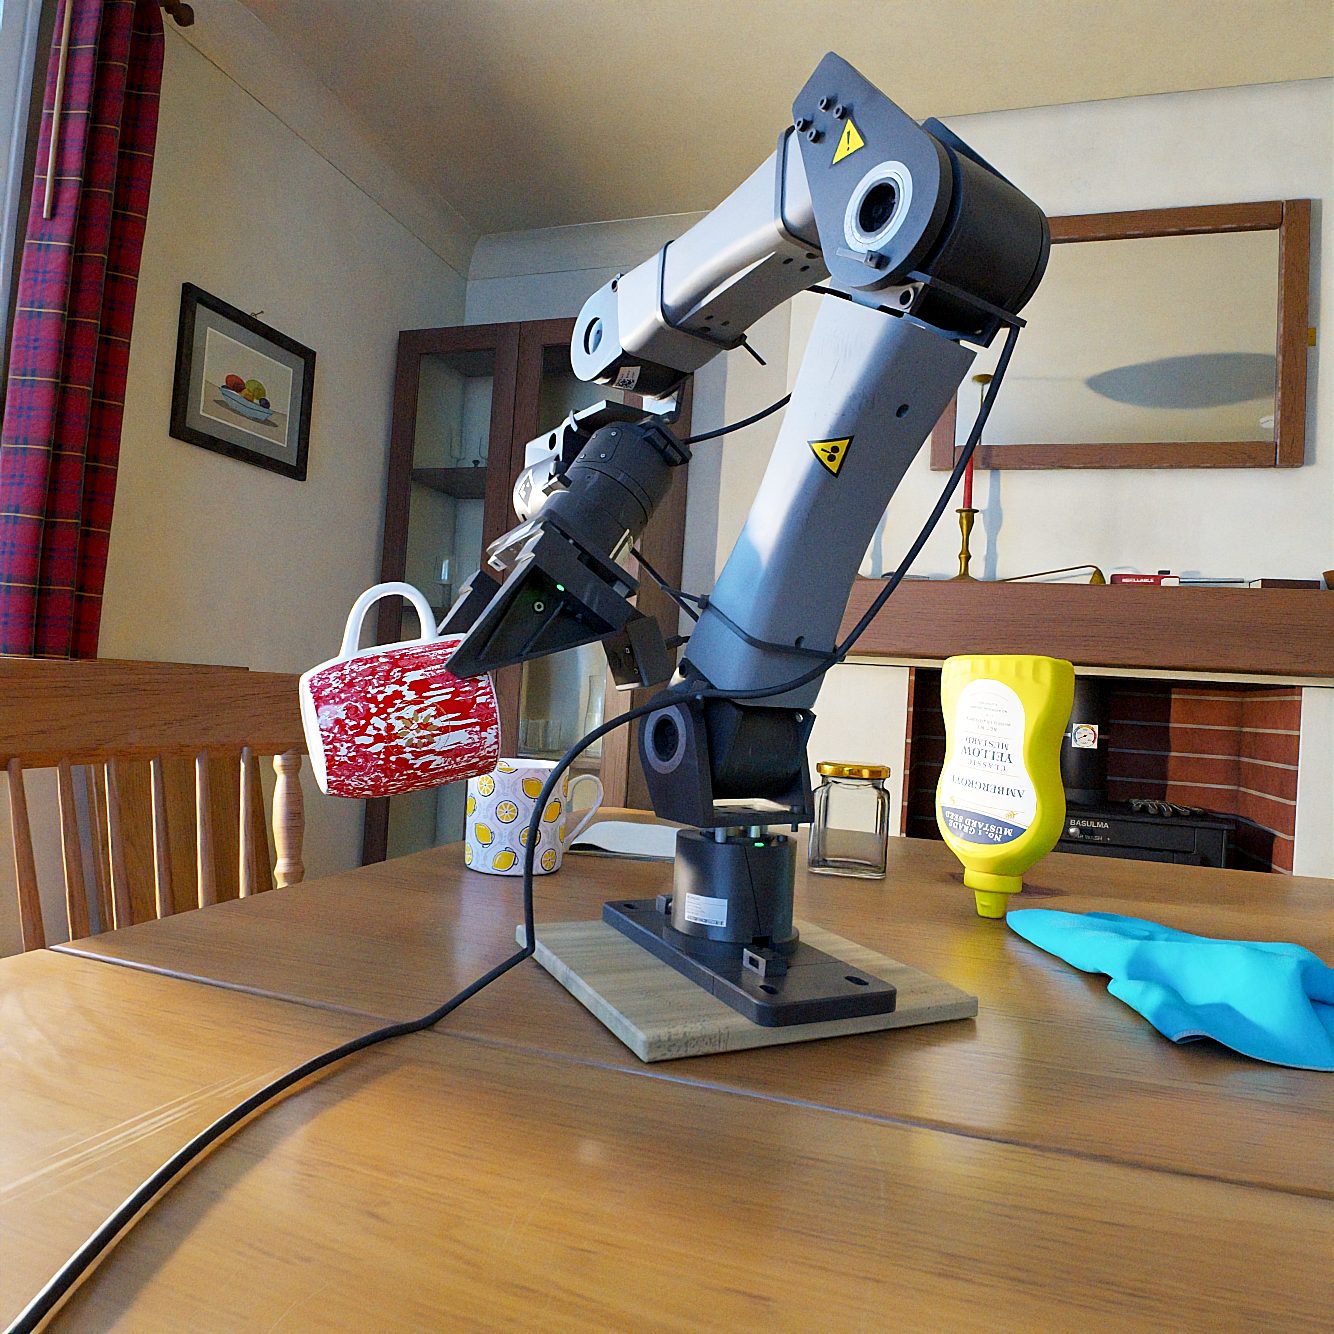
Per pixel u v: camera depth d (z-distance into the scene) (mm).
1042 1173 296
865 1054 391
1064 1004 473
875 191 382
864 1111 337
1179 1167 305
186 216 1966
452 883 671
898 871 832
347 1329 205
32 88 1618
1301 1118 346
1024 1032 428
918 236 359
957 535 2155
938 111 2182
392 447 2667
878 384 397
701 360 571
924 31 1918
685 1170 286
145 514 1916
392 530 2656
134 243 1681
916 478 2189
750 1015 392
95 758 797
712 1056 379
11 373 1550
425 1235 243
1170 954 489
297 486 2353
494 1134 301
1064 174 2110
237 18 1978
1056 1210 273
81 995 398
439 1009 398
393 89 2222
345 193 2459
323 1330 204
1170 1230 265
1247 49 1890
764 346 2748
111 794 809
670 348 555
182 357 1960
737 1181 281
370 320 2596
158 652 1968
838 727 2224
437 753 489
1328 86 1946
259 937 504
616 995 414
